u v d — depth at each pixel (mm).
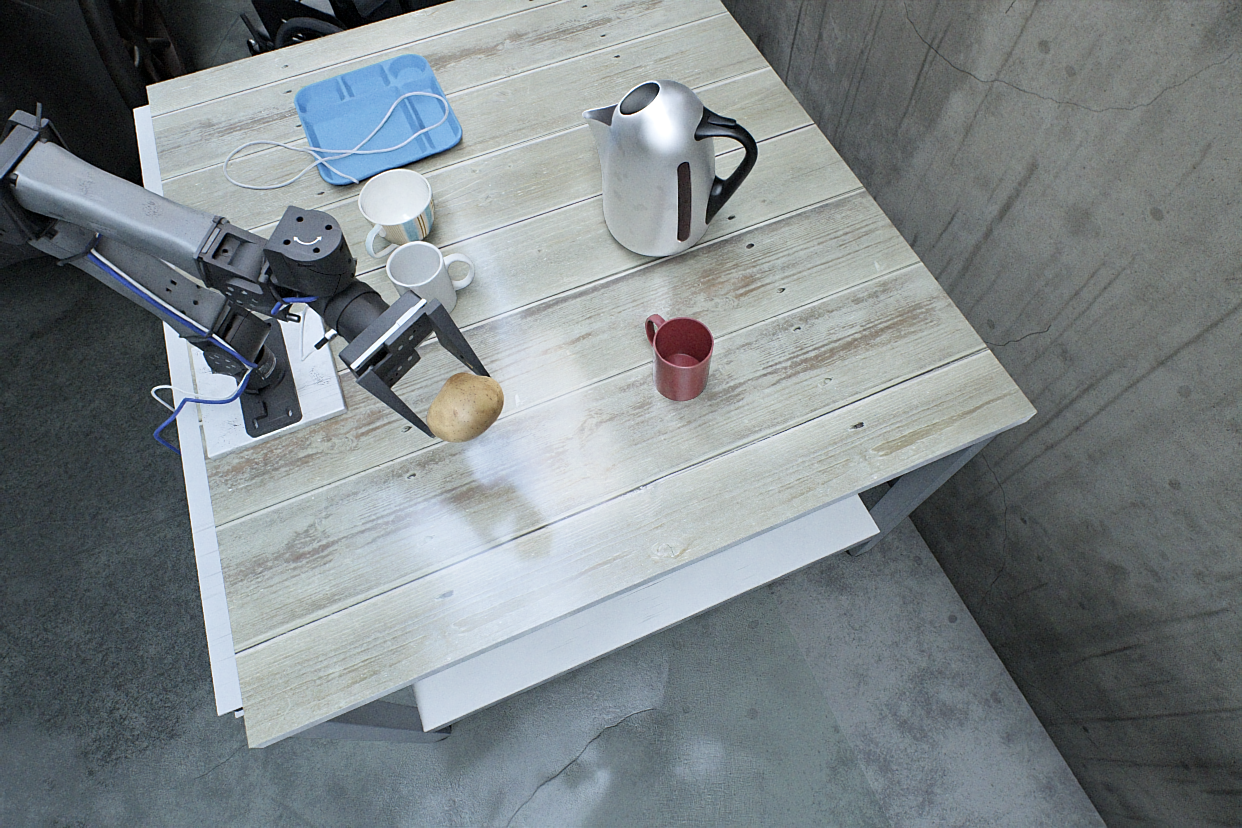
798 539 1449
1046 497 1215
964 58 1030
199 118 1282
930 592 1624
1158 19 763
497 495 939
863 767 1467
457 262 1117
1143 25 779
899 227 1322
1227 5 698
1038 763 1461
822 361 1018
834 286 1077
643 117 915
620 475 947
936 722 1501
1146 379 942
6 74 1503
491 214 1160
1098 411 1039
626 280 1092
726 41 1338
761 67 1303
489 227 1148
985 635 1574
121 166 1842
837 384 1001
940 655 1561
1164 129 800
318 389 1002
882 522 1428
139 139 1266
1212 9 711
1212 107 745
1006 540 1369
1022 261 1069
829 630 1592
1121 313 941
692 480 941
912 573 1644
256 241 712
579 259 1113
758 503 924
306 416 983
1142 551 1059
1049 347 1082
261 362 952
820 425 972
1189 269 832
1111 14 808
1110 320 961
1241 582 921
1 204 651
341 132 1252
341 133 1251
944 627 1588
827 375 1008
